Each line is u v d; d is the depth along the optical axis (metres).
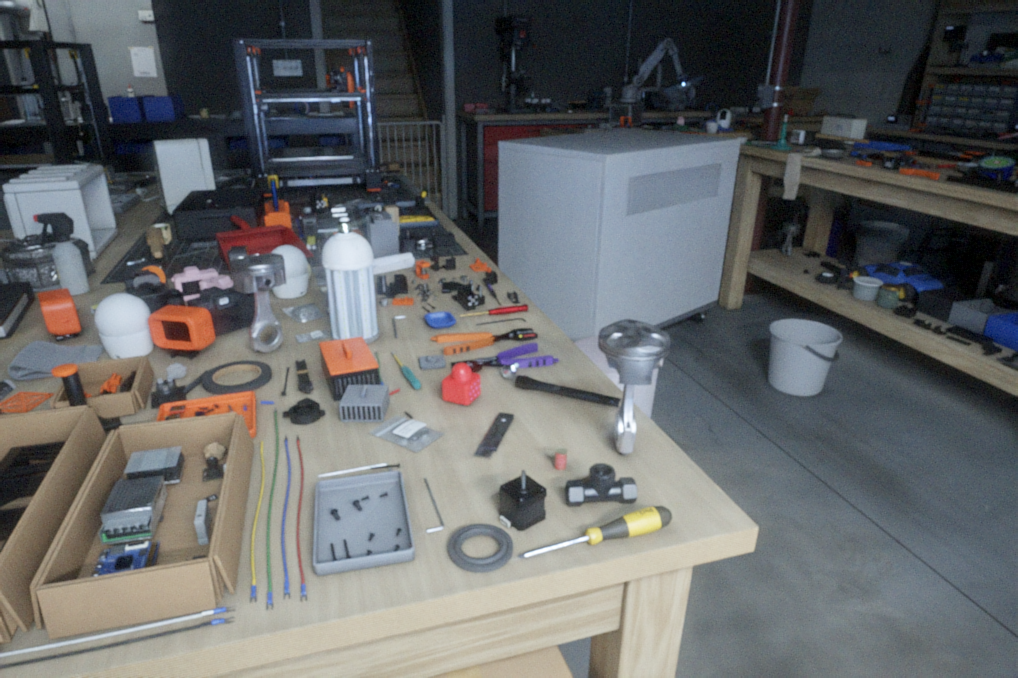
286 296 1.431
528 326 1.289
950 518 1.908
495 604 0.658
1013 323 2.442
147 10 5.754
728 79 5.837
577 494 0.752
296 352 1.168
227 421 0.849
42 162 2.387
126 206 2.292
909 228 4.433
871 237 4.189
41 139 3.250
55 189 1.626
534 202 2.744
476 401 1.002
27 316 1.329
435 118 5.748
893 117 4.531
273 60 4.689
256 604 0.623
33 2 5.089
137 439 0.824
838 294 2.878
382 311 1.364
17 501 0.759
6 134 3.198
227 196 2.198
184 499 0.766
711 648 1.481
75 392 0.865
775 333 2.594
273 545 0.700
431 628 0.719
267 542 0.700
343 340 1.096
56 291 1.214
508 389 1.040
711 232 3.060
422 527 0.729
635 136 3.030
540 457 0.860
